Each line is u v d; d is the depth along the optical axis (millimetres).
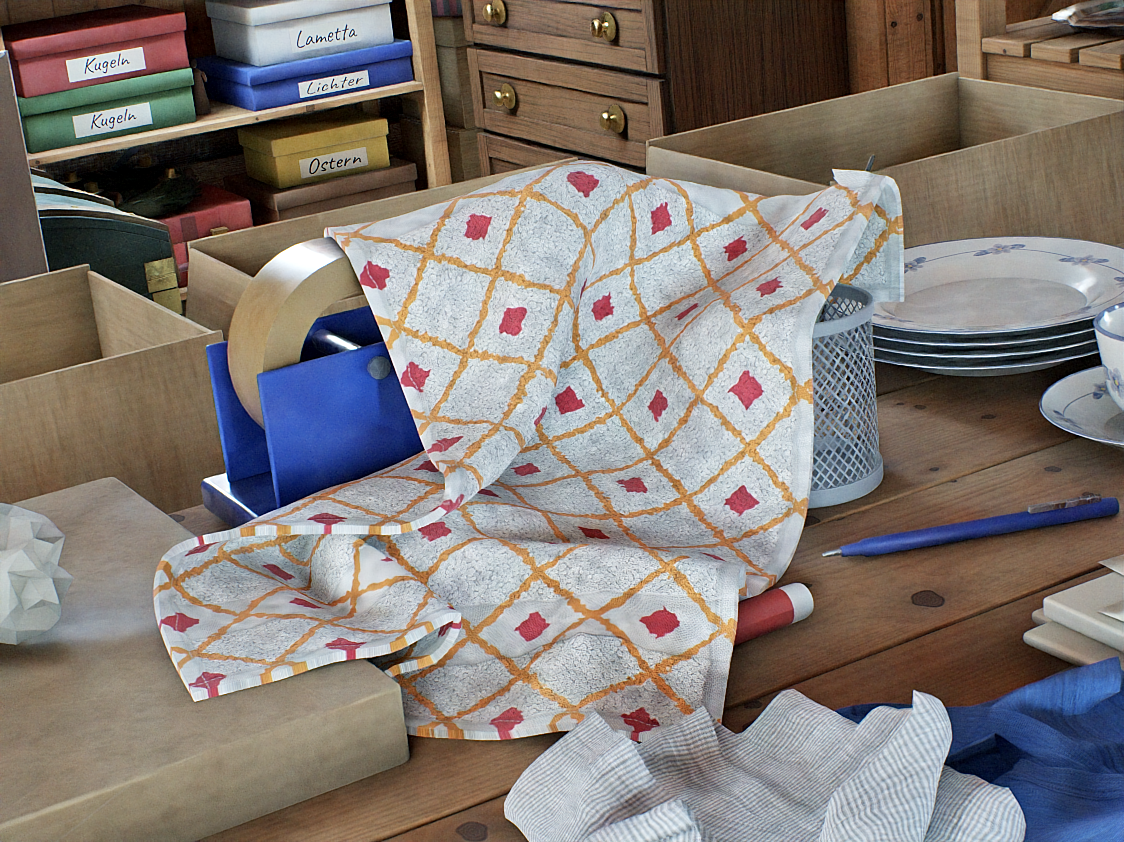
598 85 3991
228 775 806
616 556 917
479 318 1047
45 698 859
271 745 813
